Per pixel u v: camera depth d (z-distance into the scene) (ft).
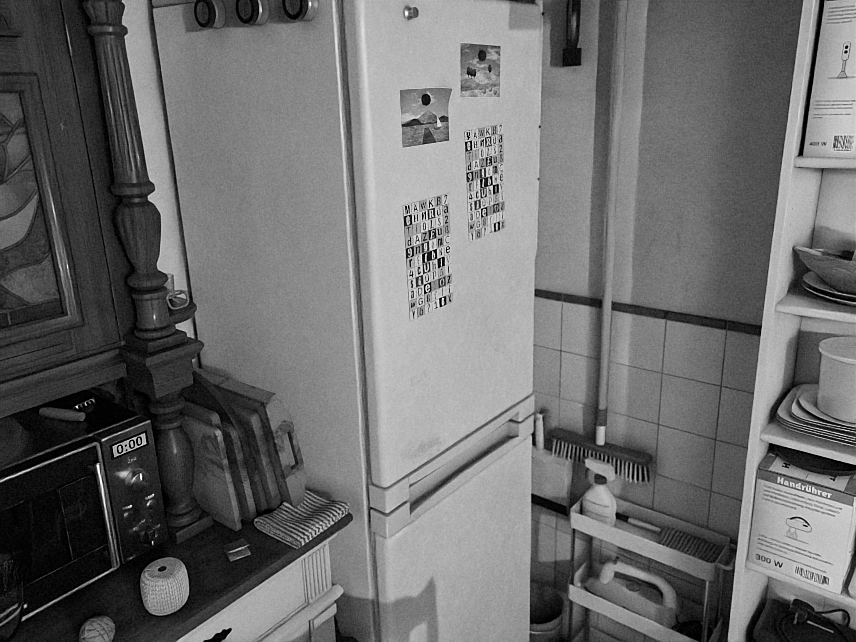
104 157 4.130
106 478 4.204
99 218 4.170
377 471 4.799
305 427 5.183
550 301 6.833
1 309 3.864
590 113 6.142
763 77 5.257
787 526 5.021
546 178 6.560
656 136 5.841
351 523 5.125
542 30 5.675
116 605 4.101
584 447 6.784
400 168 4.377
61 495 3.995
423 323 4.820
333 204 4.420
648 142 5.894
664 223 5.978
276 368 5.225
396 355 4.648
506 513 6.208
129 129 3.968
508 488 6.163
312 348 4.905
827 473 4.896
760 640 5.561
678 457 6.410
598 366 6.684
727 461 6.135
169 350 4.283
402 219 4.471
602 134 6.122
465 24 4.645
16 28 3.681
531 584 7.749
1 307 3.863
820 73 4.258
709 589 6.024
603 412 6.601
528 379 6.125
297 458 4.847
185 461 4.572
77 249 4.095
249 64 4.577
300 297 4.848
